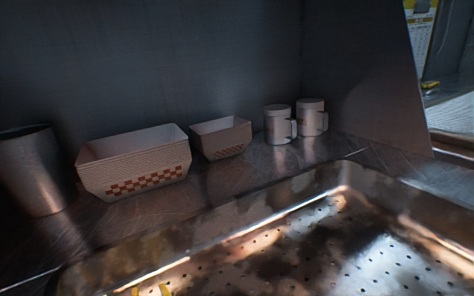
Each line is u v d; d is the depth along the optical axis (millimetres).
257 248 372
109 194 409
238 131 518
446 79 1084
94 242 335
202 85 570
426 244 345
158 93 530
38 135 374
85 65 453
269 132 583
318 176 464
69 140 481
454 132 519
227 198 395
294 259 345
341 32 546
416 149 471
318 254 349
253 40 591
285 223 416
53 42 421
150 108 533
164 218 368
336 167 480
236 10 548
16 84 417
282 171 464
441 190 360
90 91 470
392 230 376
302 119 608
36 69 422
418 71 1041
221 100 605
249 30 578
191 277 336
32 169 373
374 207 429
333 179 486
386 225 387
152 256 346
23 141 358
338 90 598
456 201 330
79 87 460
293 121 545
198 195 418
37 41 411
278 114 555
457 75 1141
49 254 323
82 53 445
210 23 531
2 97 414
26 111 435
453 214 331
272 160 513
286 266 336
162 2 476
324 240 372
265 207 421
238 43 576
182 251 366
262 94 656
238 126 515
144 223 362
